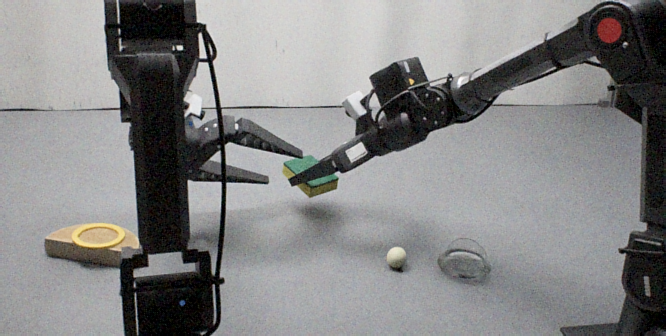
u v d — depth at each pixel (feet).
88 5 4.944
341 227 3.962
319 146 4.920
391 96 3.422
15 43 4.973
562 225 4.152
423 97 3.250
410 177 4.583
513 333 3.226
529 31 5.701
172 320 2.300
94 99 5.224
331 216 4.064
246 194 4.230
